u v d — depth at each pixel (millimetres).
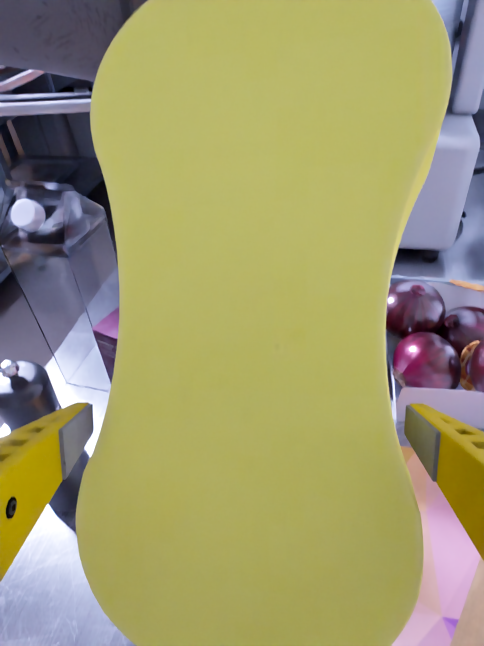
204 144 126
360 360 112
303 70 120
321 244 116
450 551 420
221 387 121
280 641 114
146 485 125
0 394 372
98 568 127
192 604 120
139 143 131
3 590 422
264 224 120
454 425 115
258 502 117
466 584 399
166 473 124
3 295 2306
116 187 132
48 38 167
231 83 125
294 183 119
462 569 408
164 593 122
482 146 1042
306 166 118
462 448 101
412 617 384
